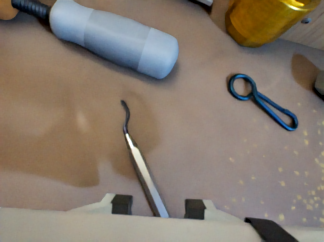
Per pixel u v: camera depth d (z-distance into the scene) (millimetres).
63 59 165
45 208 138
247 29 191
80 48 170
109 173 153
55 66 162
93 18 149
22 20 164
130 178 156
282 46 229
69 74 163
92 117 159
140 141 164
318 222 187
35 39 163
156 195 149
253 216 173
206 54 201
